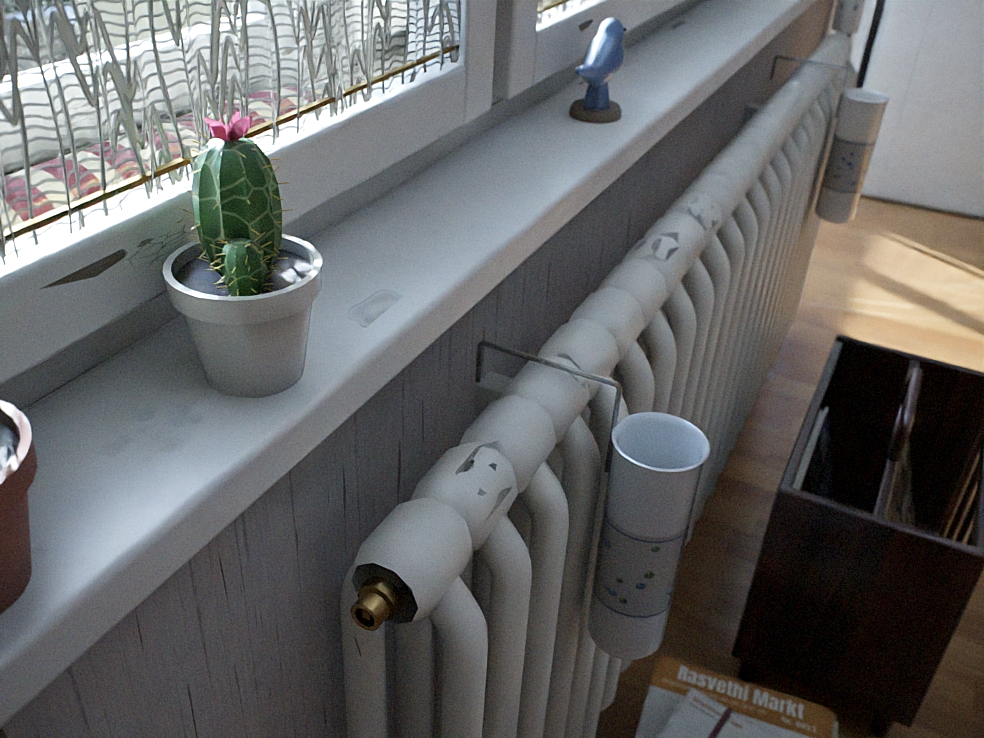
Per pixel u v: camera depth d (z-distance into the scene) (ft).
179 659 1.581
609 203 3.063
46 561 1.173
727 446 4.550
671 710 3.614
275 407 1.473
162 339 1.628
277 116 1.698
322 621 2.031
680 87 3.109
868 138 4.468
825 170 4.665
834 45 4.894
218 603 1.640
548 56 2.646
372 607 1.568
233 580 1.663
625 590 2.183
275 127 1.664
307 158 1.757
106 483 1.303
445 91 2.164
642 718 3.577
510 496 1.846
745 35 3.790
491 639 1.968
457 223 2.100
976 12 8.317
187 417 1.440
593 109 2.763
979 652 4.522
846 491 5.063
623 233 3.318
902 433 3.774
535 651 2.223
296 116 1.723
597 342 2.249
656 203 3.620
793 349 6.864
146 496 1.284
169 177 1.493
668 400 2.704
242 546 1.658
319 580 1.963
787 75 5.572
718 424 4.031
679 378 2.849
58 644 1.118
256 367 1.450
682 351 2.797
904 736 4.101
